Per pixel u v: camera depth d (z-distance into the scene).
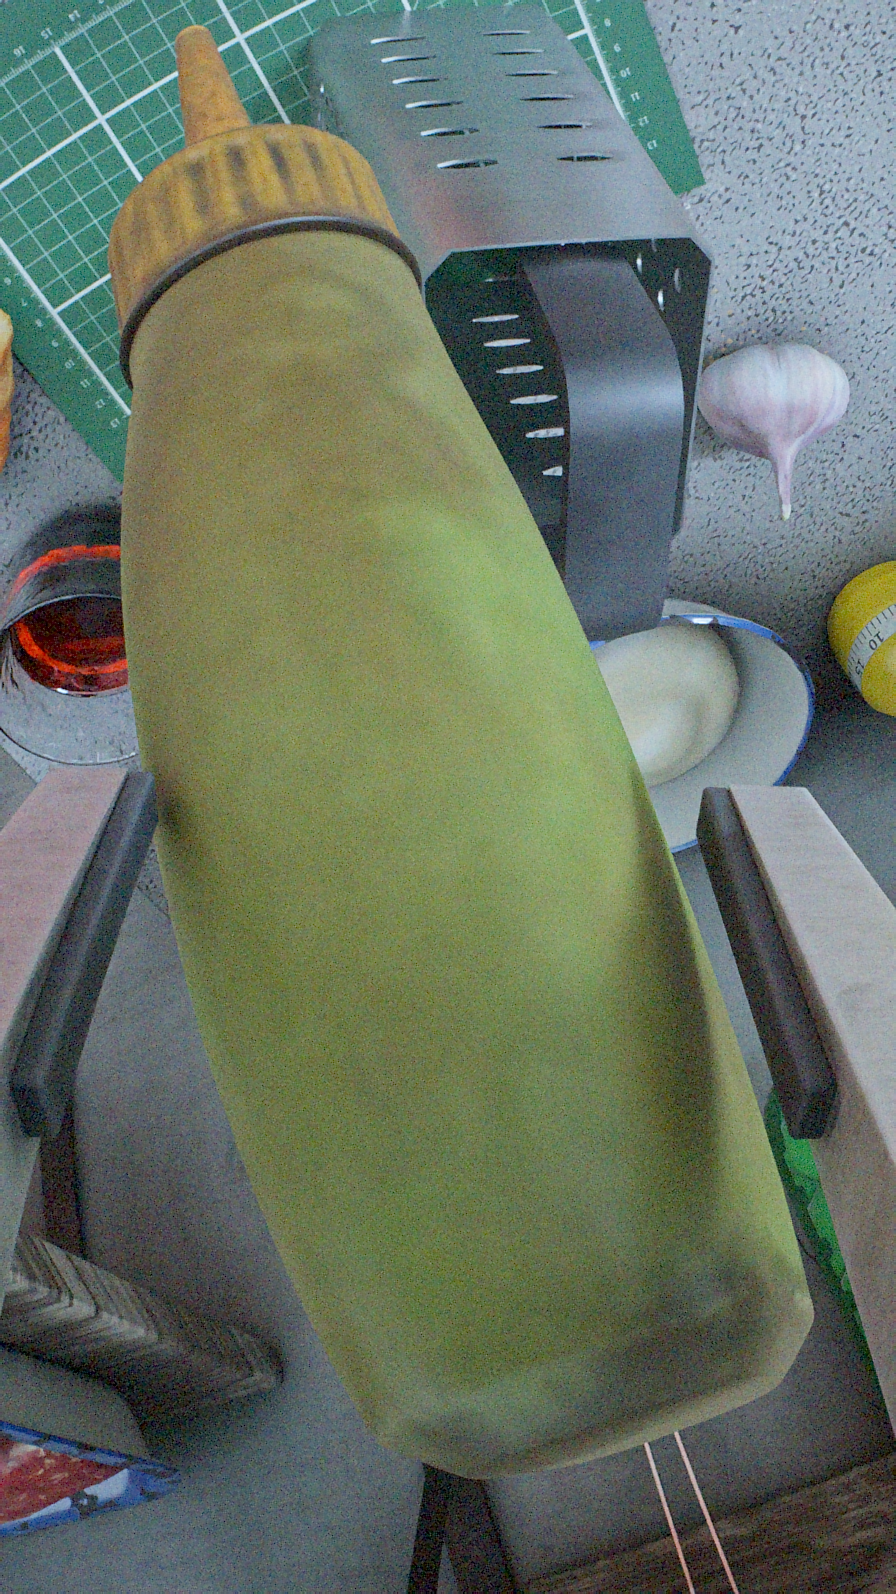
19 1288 0.347
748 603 0.557
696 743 0.553
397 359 0.100
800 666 0.512
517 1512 0.460
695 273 0.224
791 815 0.087
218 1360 0.455
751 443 0.442
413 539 0.085
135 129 0.287
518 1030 0.070
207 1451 0.492
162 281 0.115
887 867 0.593
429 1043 0.070
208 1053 0.078
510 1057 0.070
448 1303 0.066
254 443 0.090
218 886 0.075
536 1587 0.425
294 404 0.091
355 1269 0.067
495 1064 0.069
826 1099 0.065
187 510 0.088
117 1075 0.610
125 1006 0.634
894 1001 0.069
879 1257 0.058
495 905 0.073
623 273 0.201
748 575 0.542
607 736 0.092
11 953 0.059
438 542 0.086
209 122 0.131
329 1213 0.068
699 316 0.227
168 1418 0.495
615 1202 0.068
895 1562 0.409
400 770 0.076
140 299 0.116
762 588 0.552
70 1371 0.407
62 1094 0.058
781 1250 0.081
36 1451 0.388
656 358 0.189
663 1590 0.417
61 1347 0.395
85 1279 0.382
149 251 0.117
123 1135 0.589
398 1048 0.070
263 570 0.083
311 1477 0.480
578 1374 0.067
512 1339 0.066
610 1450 0.109
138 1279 0.544
